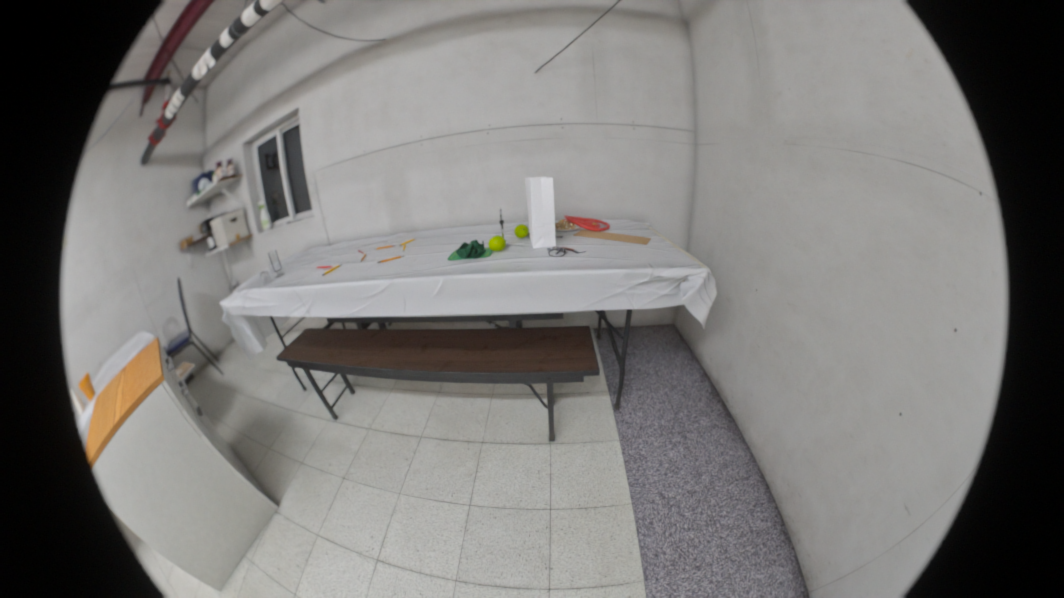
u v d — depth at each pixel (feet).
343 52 3.622
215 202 4.787
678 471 2.947
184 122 2.688
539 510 2.732
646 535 2.270
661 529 2.295
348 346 3.517
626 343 3.607
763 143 2.500
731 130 3.104
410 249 4.179
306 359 3.212
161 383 0.979
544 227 3.567
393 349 3.443
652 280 2.748
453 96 4.121
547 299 2.939
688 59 3.505
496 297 2.955
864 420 1.162
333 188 4.885
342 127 4.280
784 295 2.552
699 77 3.475
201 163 4.043
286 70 3.559
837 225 1.617
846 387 1.486
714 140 3.627
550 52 3.710
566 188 4.873
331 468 3.029
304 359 3.210
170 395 1.074
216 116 3.639
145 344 1.563
